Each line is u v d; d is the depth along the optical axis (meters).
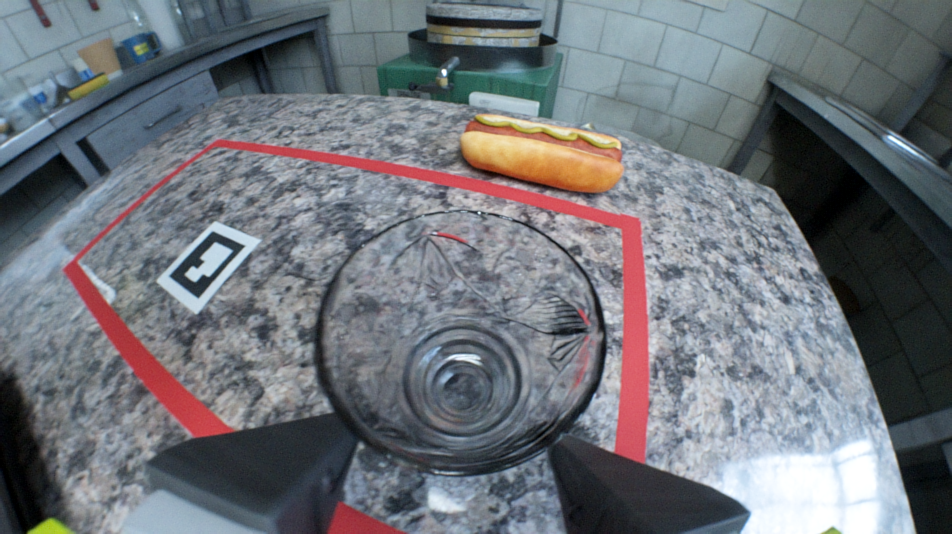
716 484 0.107
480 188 0.260
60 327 0.134
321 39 1.019
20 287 0.150
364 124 0.350
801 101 0.501
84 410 0.102
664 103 0.866
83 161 0.392
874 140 0.296
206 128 0.382
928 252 0.385
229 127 0.374
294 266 0.196
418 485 0.115
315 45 1.102
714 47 0.665
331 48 1.098
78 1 0.398
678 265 0.209
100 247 0.198
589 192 0.251
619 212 0.248
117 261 0.188
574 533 0.054
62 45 0.413
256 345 0.154
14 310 0.131
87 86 0.362
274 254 0.203
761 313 0.178
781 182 0.846
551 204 0.249
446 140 0.319
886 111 0.477
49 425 0.087
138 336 0.144
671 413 0.136
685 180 0.295
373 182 0.264
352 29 1.010
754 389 0.140
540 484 0.116
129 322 0.150
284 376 0.144
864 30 0.389
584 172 0.231
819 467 0.099
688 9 0.622
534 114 0.571
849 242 0.695
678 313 0.180
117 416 0.106
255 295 0.178
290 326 0.165
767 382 0.142
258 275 0.189
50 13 0.339
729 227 0.245
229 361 0.145
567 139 0.236
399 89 0.652
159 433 0.108
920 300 0.392
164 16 0.638
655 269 0.205
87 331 0.138
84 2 0.416
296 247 0.208
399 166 0.282
